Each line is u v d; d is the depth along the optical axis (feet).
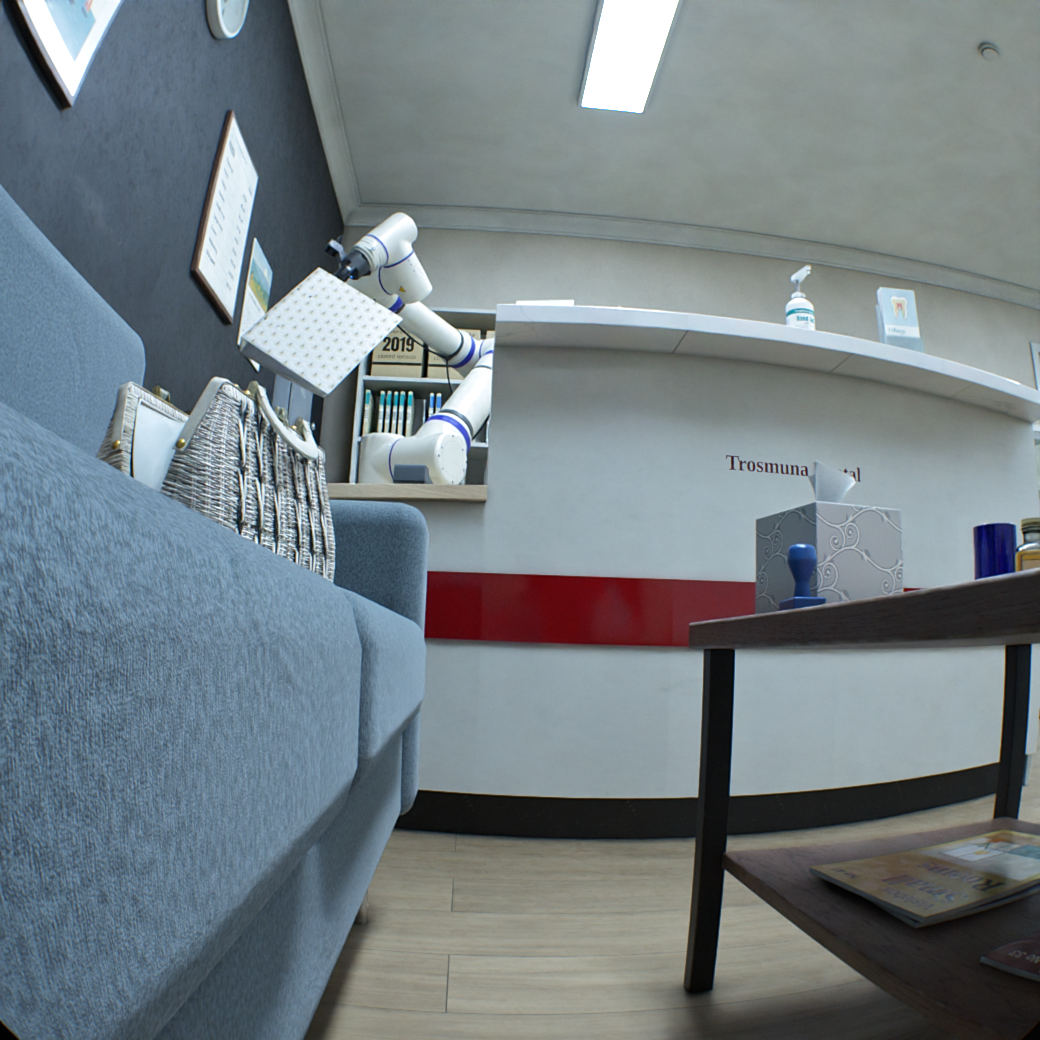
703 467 5.792
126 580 0.411
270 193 8.925
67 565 0.339
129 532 0.432
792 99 10.150
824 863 2.551
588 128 11.408
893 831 5.268
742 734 5.512
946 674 5.963
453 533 5.714
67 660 0.319
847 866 2.347
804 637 1.955
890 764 5.697
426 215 14.024
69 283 2.663
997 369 14.490
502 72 10.143
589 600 5.571
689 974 2.736
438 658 5.578
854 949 1.672
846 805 5.737
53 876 0.281
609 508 5.706
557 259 14.146
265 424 2.351
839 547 2.575
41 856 0.273
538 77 10.231
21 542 0.296
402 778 3.474
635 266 14.226
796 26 8.555
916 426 6.221
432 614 5.607
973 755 5.967
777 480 5.846
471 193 13.440
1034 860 1.992
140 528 0.452
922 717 5.837
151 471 2.091
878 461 6.057
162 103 5.333
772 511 5.801
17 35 2.848
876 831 5.331
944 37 7.923
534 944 3.297
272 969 1.036
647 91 10.200
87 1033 0.265
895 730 5.747
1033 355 14.585
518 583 5.602
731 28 8.826
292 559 2.492
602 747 5.436
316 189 11.388
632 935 3.425
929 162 11.037
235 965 0.851
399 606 3.584
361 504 3.686
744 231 14.176
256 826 0.651
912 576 5.984
